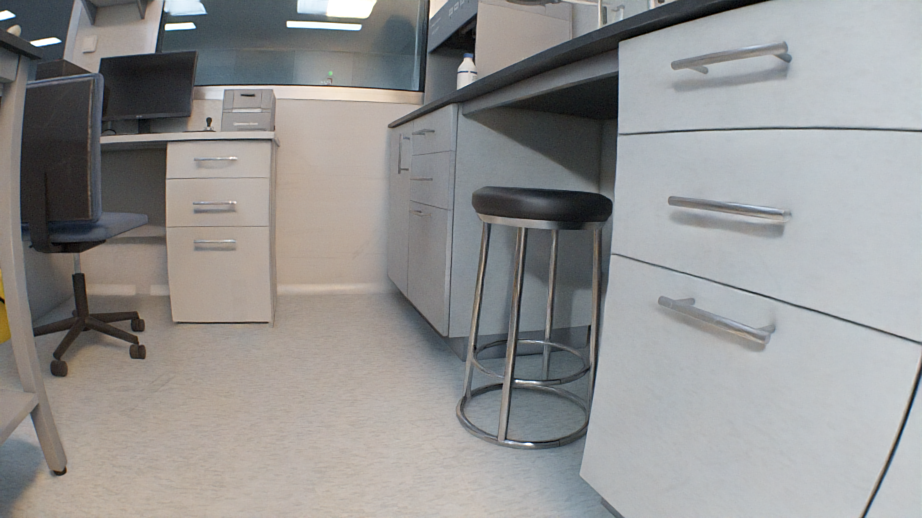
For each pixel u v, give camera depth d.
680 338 0.557
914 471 0.228
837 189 0.343
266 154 1.625
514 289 0.994
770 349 0.421
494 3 1.634
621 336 0.675
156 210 1.930
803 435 0.363
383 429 1.076
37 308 1.393
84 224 1.066
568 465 0.944
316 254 2.305
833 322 0.346
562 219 0.957
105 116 1.655
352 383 1.322
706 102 0.505
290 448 0.941
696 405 0.520
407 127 1.968
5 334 1.106
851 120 0.319
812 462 0.345
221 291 1.635
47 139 0.908
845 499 0.294
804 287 0.383
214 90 1.997
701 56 0.454
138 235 1.911
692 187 0.538
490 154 1.471
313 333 1.723
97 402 0.937
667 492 0.548
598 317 1.070
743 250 0.463
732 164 0.474
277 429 1.014
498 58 1.674
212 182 1.568
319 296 2.259
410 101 2.342
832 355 0.344
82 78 0.934
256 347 1.520
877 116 0.290
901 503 0.230
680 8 0.500
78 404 0.897
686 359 0.544
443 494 0.835
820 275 0.364
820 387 0.353
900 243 0.276
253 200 1.633
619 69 0.662
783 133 0.401
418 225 1.786
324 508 0.752
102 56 1.736
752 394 0.438
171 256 1.547
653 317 0.609
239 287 1.658
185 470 0.776
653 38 0.582
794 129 0.388
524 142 1.504
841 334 0.336
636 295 0.645
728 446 0.461
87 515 0.540
